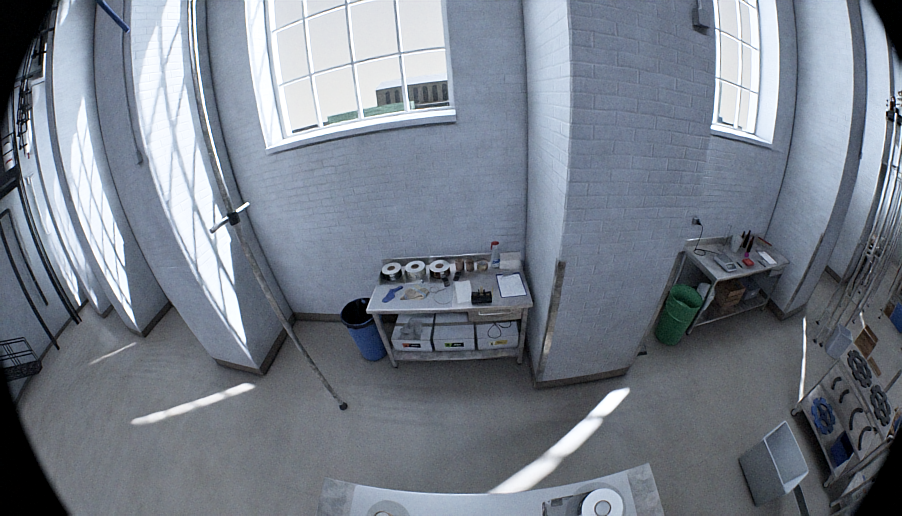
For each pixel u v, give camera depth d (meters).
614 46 0.967
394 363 2.645
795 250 1.920
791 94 1.442
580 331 1.919
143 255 2.933
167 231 1.517
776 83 1.475
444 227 2.608
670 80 1.010
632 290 1.714
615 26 0.913
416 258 2.701
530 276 2.503
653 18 0.853
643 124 1.152
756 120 2.017
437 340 2.567
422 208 2.510
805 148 1.521
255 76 1.838
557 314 1.820
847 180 0.962
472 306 2.179
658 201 1.367
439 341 2.575
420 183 2.387
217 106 1.894
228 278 2.196
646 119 1.136
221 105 1.895
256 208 2.504
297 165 2.279
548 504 0.793
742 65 1.715
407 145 2.212
